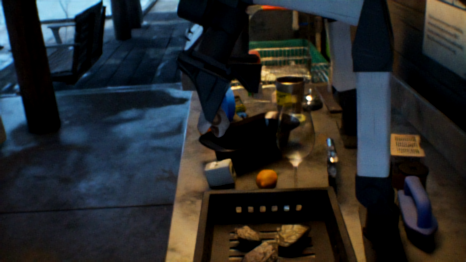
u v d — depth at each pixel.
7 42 7.649
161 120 3.946
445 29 1.366
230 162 1.131
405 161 1.113
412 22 1.617
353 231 0.946
